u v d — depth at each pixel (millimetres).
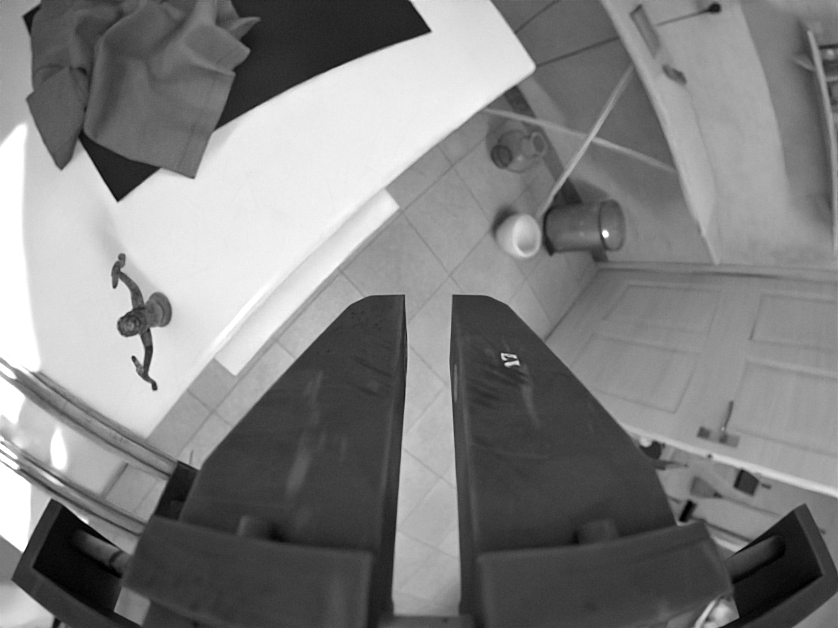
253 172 295
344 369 74
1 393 177
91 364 233
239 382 1070
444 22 376
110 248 235
